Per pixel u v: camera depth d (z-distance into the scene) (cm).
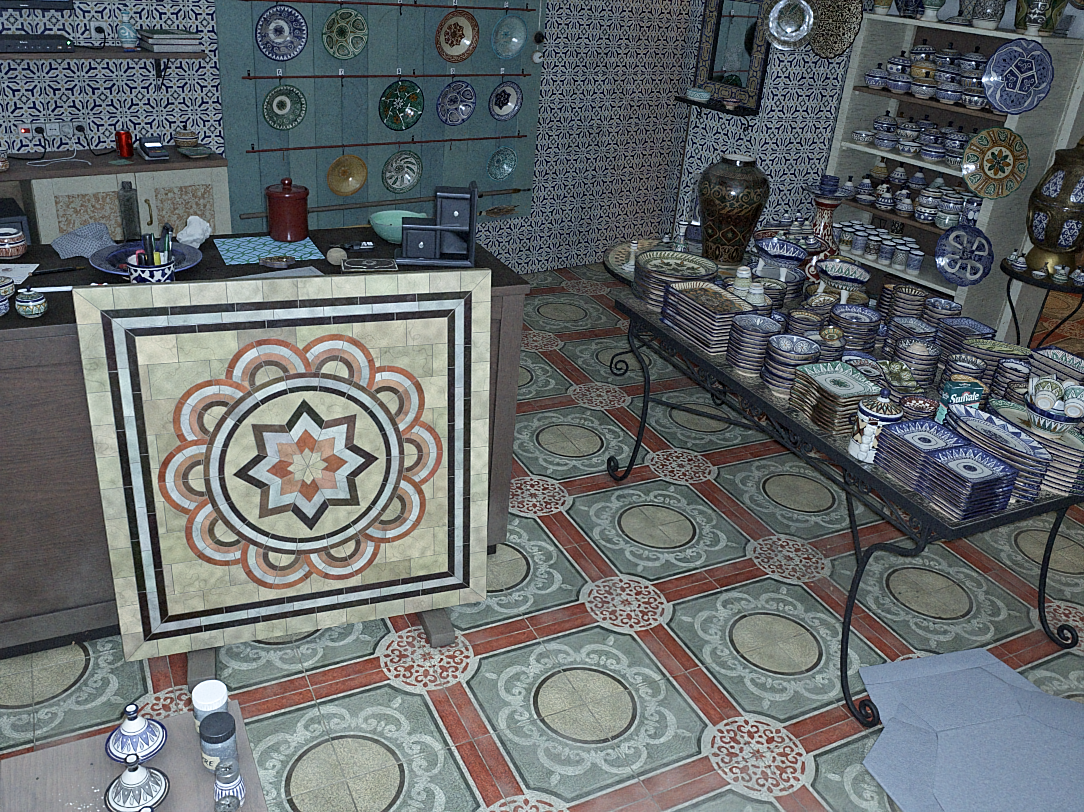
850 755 240.0
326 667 253.0
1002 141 384.8
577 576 299.1
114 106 392.1
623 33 534.1
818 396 249.4
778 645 277.0
